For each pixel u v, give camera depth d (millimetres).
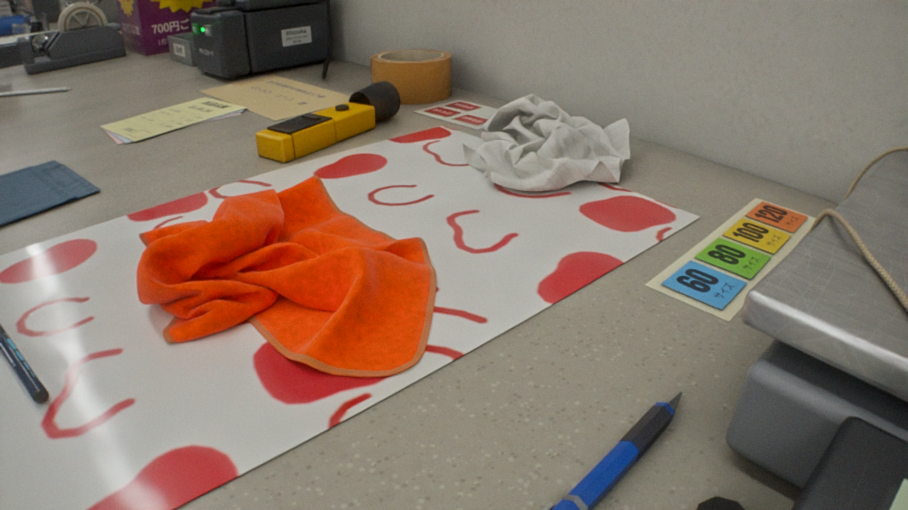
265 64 856
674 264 367
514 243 388
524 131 515
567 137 490
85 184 481
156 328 300
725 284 343
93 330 296
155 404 249
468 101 712
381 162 520
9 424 231
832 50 425
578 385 269
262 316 310
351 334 288
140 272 281
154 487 209
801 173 480
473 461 230
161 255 291
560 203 445
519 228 408
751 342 296
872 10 391
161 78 887
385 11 837
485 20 700
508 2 663
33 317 304
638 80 575
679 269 359
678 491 214
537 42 653
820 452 189
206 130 620
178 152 557
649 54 555
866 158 433
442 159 527
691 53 521
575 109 647
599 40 592
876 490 153
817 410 186
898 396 167
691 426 244
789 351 209
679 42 526
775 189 484
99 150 572
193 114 670
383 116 623
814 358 205
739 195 470
